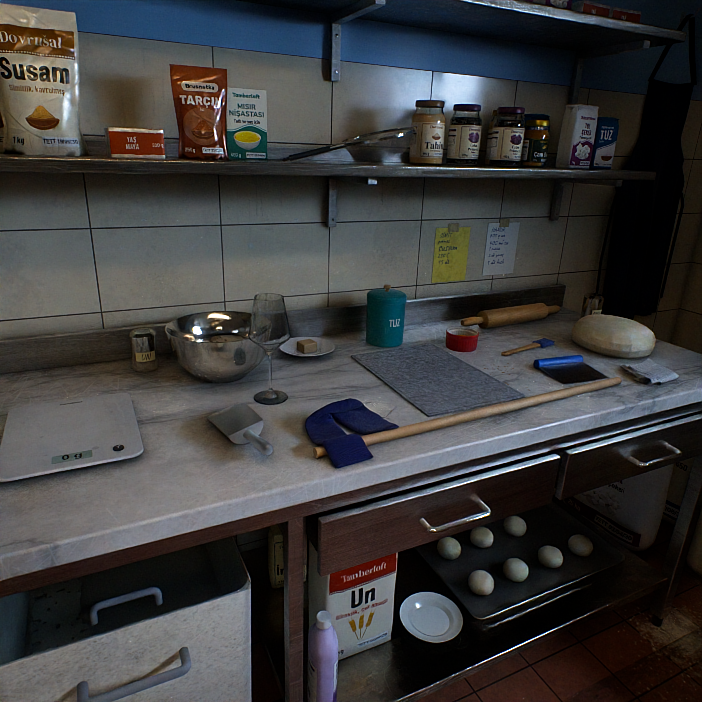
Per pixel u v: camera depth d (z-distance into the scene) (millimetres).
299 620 1034
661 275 2174
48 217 1207
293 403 1157
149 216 1296
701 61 1913
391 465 952
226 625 974
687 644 1672
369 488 988
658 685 1538
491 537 1749
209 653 980
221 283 1425
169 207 1309
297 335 1548
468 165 1511
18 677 828
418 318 1715
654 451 1330
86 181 1216
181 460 934
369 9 1176
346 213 1515
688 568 1986
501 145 1460
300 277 1518
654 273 2122
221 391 1201
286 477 896
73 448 924
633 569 1687
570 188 1842
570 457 1189
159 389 1200
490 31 1437
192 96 1128
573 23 1321
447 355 1452
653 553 2056
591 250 1983
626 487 2000
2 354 1236
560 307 1974
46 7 1087
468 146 1419
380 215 1563
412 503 1021
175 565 1332
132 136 1068
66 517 782
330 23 1324
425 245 1663
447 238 1688
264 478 891
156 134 1088
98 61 1153
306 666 1333
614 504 2054
